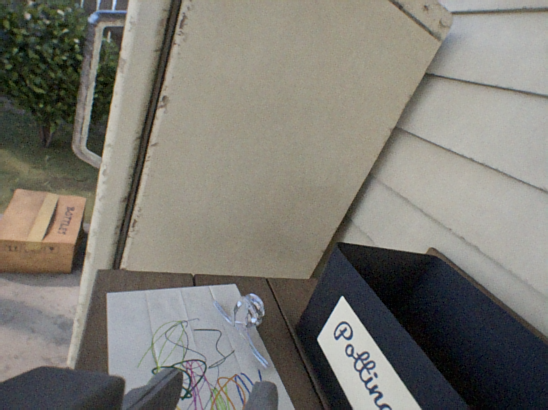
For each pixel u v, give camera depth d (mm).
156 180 569
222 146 584
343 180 755
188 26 461
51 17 1876
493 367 377
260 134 602
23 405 69
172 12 460
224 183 629
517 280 515
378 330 273
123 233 621
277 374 327
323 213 789
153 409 140
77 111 514
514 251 518
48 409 69
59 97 2214
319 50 558
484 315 398
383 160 820
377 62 617
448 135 663
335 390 313
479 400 382
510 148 553
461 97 661
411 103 774
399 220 743
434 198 666
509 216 538
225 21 476
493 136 584
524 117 547
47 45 1731
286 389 316
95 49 479
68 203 1440
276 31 512
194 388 278
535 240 498
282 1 492
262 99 565
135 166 554
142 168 576
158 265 674
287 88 573
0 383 78
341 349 312
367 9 552
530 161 522
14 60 1786
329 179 735
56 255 1239
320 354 342
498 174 571
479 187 593
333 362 320
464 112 646
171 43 493
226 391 288
